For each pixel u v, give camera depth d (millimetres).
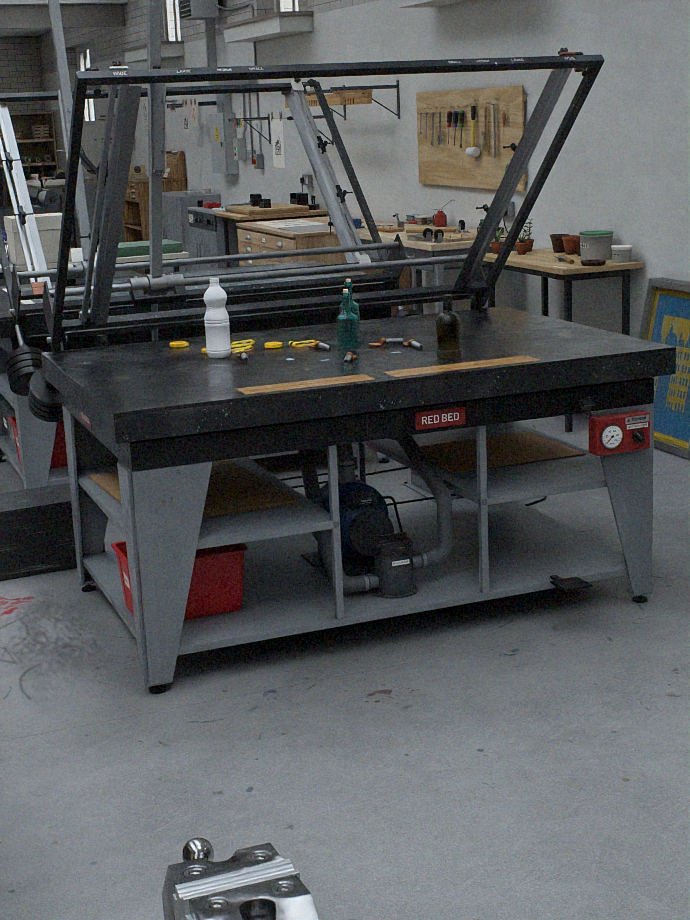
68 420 4980
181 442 4104
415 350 4747
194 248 12302
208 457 4144
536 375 4428
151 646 4202
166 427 4026
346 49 10606
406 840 3335
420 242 8256
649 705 4014
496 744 3813
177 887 2139
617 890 3086
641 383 4635
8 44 22283
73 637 4741
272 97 12311
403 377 4284
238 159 13172
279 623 4414
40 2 16342
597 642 4494
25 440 6205
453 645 4523
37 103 22628
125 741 3932
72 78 20712
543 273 7358
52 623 4882
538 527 5286
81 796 3624
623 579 5069
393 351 4746
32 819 3515
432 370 4371
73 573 5410
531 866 3198
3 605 5086
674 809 3424
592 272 7189
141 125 16842
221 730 3975
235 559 4480
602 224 7579
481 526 4545
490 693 4143
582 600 4876
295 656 4490
